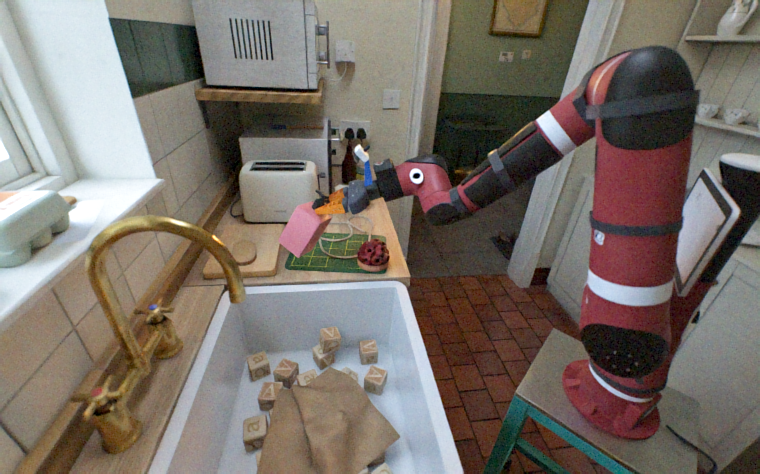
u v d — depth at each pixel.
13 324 0.449
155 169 0.817
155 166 0.817
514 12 3.597
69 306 0.544
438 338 1.963
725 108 1.633
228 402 0.802
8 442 0.439
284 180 1.099
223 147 1.331
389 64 1.580
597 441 0.732
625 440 0.737
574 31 3.795
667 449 0.725
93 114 0.735
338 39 1.500
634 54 0.416
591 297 0.538
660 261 0.454
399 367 0.895
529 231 2.256
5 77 0.644
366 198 0.836
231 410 0.822
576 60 1.775
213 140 1.221
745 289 1.231
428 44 1.547
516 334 2.013
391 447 0.779
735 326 1.264
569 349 0.955
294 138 1.219
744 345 1.237
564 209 2.140
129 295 0.703
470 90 3.966
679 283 0.569
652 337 0.498
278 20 1.020
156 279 0.797
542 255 2.310
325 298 0.918
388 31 1.511
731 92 1.607
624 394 0.733
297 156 1.250
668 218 0.435
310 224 0.863
